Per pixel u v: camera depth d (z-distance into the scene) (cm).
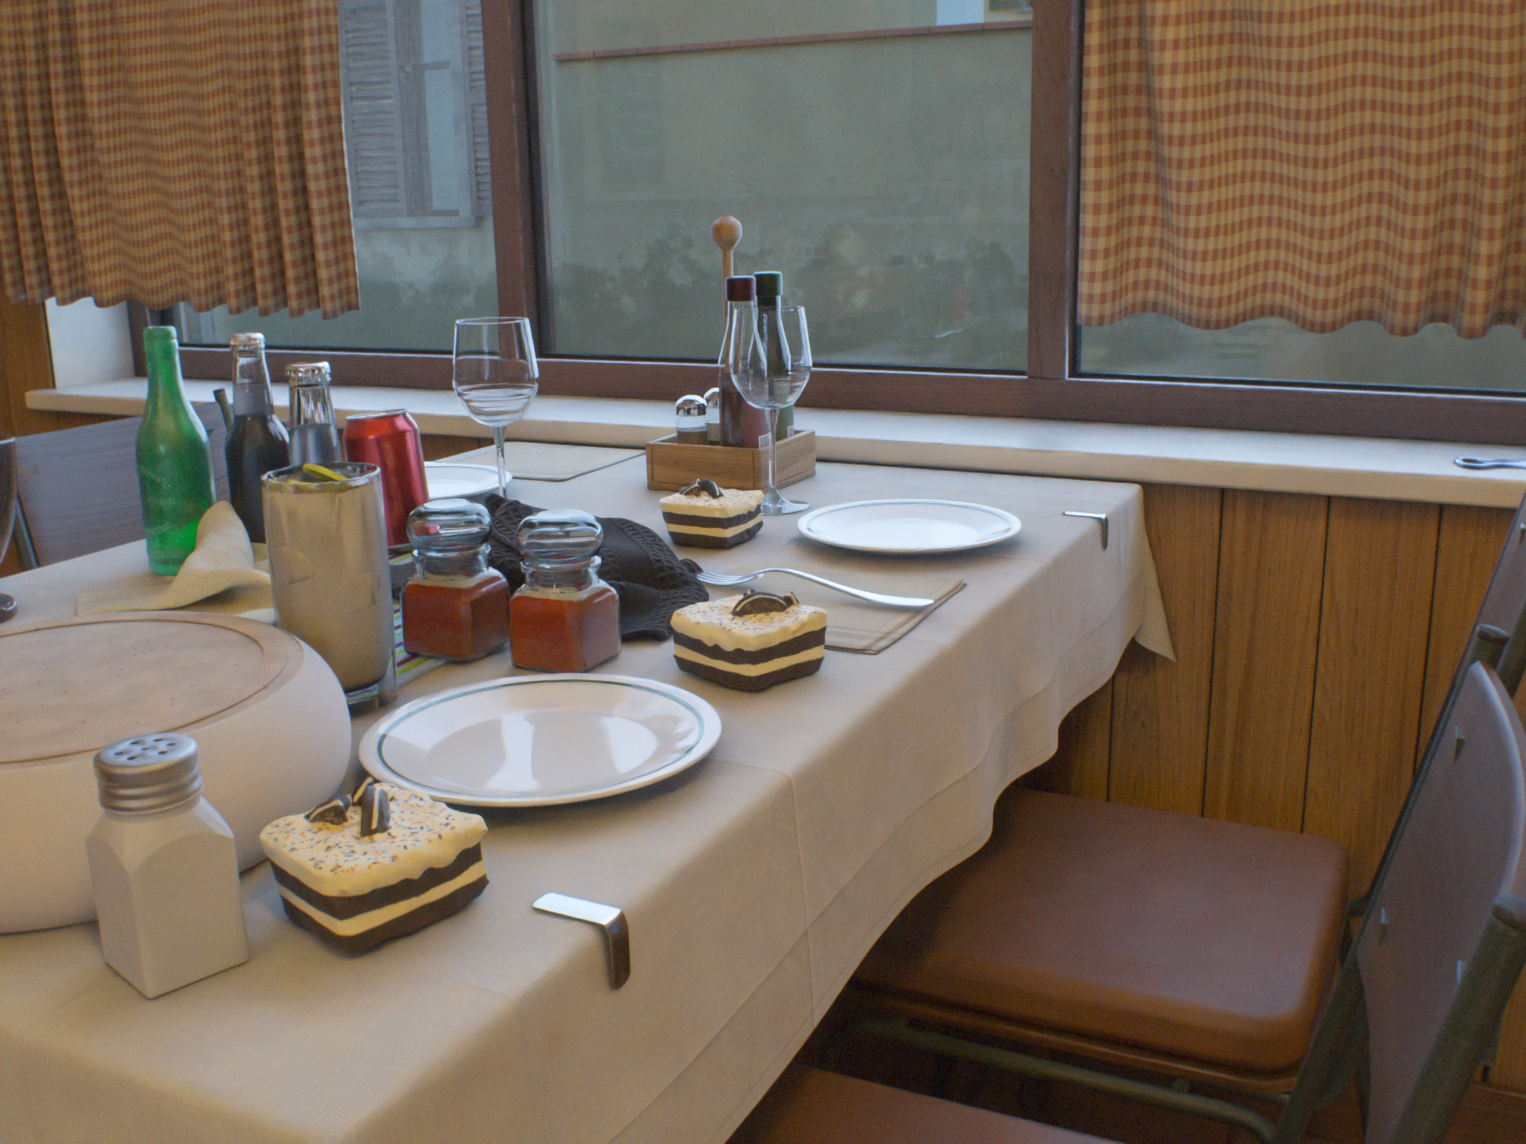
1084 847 135.1
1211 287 143.1
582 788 74.4
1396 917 75.8
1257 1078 107.0
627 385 202.6
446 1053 53.6
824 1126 95.4
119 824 56.3
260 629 79.5
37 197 218.3
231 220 199.4
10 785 60.8
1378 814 153.6
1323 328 139.4
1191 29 138.7
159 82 200.4
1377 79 132.8
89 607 113.3
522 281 206.5
